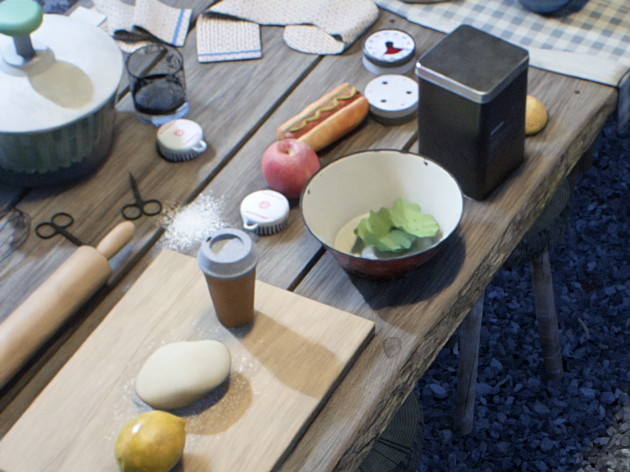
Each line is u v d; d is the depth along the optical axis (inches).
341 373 87.23
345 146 99.05
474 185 95.51
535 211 97.74
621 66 103.70
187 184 96.76
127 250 93.37
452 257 93.50
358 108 98.86
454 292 92.00
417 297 91.53
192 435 84.21
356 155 93.89
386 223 93.33
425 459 122.78
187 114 100.58
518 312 132.04
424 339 90.11
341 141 99.32
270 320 89.16
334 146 99.04
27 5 91.81
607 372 128.62
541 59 103.98
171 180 96.95
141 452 80.35
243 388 86.19
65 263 89.75
